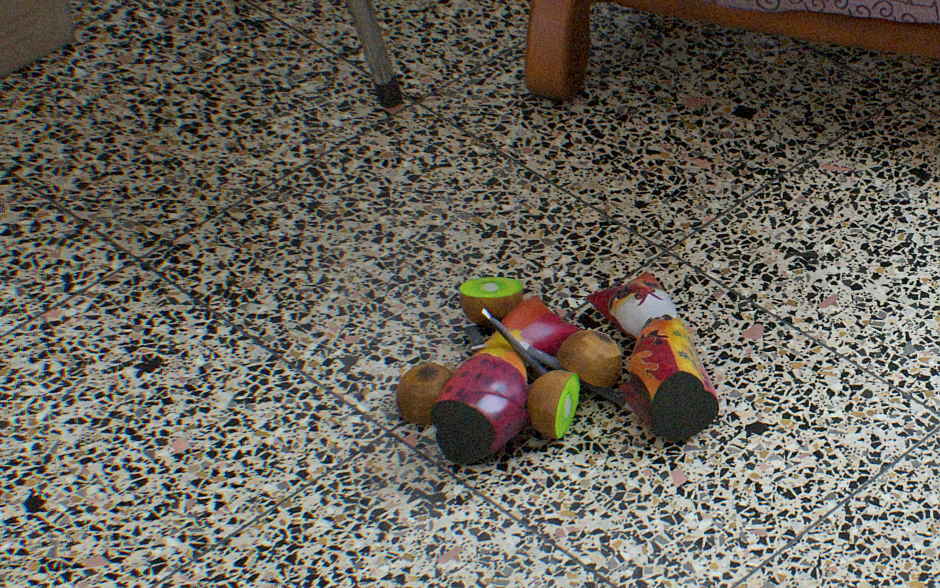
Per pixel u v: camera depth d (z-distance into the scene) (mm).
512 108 2695
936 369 2424
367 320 2445
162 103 2679
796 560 2238
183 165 2606
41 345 2403
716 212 2582
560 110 2696
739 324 2460
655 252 2533
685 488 2297
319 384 2378
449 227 2550
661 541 2248
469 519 2259
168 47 2751
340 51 2757
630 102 2710
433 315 2453
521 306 2402
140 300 2454
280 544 2229
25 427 2323
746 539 2254
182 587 2189
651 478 2304
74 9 2796
